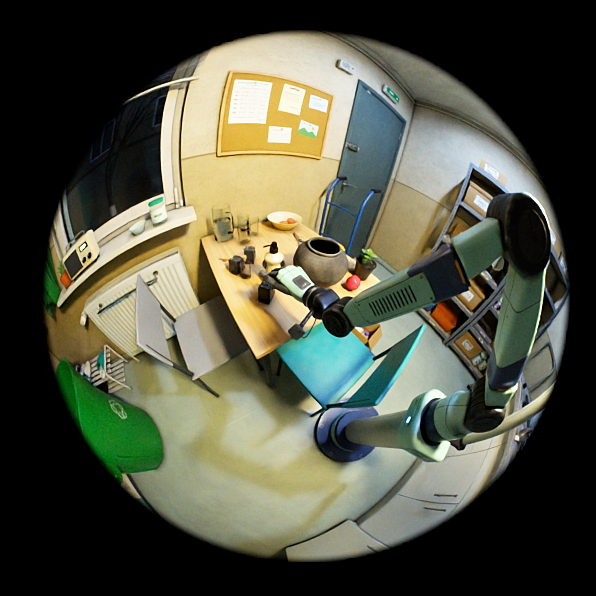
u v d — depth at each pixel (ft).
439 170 3.379
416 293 0.645
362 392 1.450
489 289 3.402
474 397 0.583
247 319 1.667
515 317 0.268
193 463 1.574
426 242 5.269
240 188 2.510
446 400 0.866
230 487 1.429
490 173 1.350
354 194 4.500
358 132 2.738
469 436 0.588
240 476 1.713
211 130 1.343
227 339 2.403
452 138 2.058
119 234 1.397
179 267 2.359
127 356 2.491
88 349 1.195
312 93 1.450
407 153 3.964
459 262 0.451
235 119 1.386
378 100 1.899
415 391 3.492
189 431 2.104
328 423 2.774
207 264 3.149
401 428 1.068
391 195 5.584
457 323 4.995
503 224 0.223
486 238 0.316
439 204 4.120
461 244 0.417
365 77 1.122
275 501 1.382
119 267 1.600
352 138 2.838
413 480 1.291
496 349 0.433
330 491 1.676
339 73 1.018
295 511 1.209
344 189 4.112
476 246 0.362
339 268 1.763
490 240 0.304
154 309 1.641
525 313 0.211
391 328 4.954
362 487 1.704
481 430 0.367
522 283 0.219
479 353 3.556
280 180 2.883
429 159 3.425
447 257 0.485
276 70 0.742
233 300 1.801
